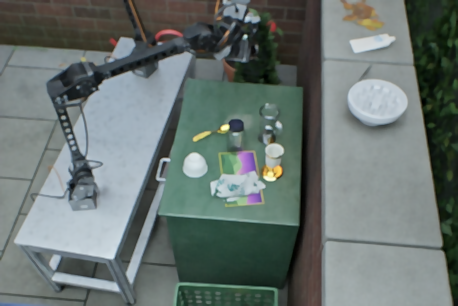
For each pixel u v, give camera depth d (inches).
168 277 83.05
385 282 38.74
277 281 78.30
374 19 57.33
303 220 68.81
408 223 41.87
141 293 81.34
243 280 79.09
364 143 46.81
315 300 49.89
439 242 40.93
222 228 65.08
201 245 69.80
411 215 42.33
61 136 100.10
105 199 70.32
